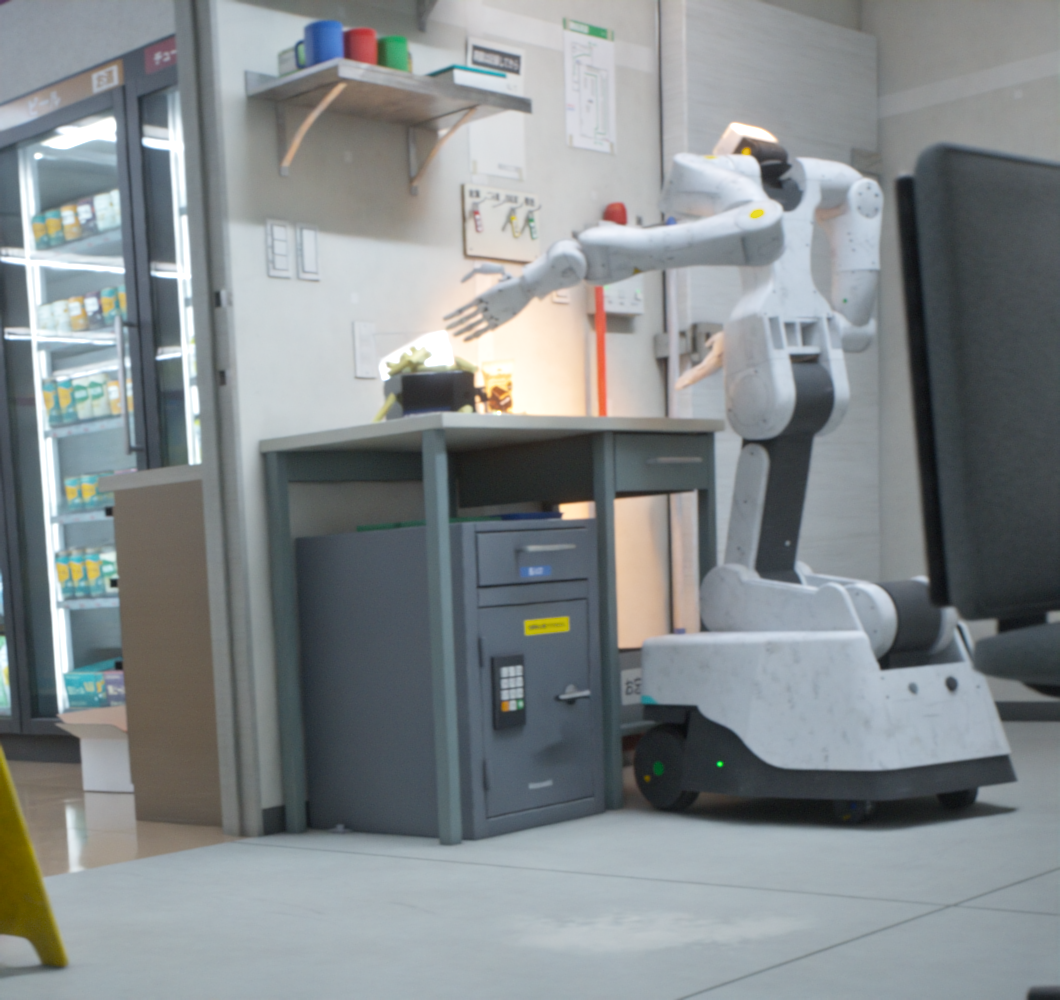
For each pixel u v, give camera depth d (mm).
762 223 3399
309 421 3944
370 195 4033
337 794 3913
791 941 2524
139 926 2945
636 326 4729
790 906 2772
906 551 5494
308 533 3961
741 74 4835
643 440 3956
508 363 4236
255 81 3777
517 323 4402
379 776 3815
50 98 5551
